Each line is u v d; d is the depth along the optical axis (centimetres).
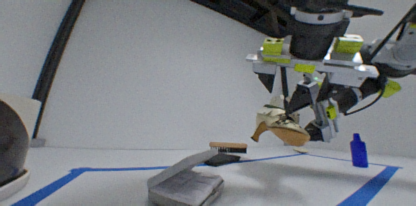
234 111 75.2
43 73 39.7
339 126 64.7
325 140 28.8
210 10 83.0
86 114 45.7
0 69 27.6
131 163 31.5
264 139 81.0
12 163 12.8
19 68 32.0
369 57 23.2
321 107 27.2
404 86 44.7
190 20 74.5
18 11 29.2
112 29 55.2
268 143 81.9
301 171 30.2
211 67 74.3
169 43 66.0
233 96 77.0
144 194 17.3
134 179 22.1
